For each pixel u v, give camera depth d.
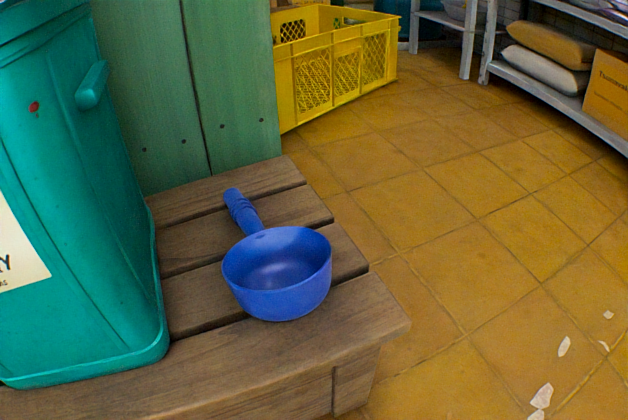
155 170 0.454
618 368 0.414
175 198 0.441
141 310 0.239
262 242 0.334
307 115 1.029
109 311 0.214
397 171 0.847
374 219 0.726
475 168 0.853
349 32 0.989
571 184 0.800
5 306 0.172
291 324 0.305
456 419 0.415
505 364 0.469
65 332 0.208
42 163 0.142
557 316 0.518
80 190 0.172
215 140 0.469
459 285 0.592
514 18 1.344
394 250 0.662
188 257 0.366
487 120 1.055
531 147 0.936
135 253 0.264
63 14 0.159
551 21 1.161
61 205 0.160
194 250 0.373
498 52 1.531
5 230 0.147
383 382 0.471
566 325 0.501
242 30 0.393
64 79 0.161
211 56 0.397
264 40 0.412
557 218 0.705
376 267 0.634
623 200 0.744
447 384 0.458
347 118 1.054
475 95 1.207
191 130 0.445
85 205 0.177
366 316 0.309
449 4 1.286
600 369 0.423
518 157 0.893
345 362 0.320
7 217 0.144
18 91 0.117
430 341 0.516
